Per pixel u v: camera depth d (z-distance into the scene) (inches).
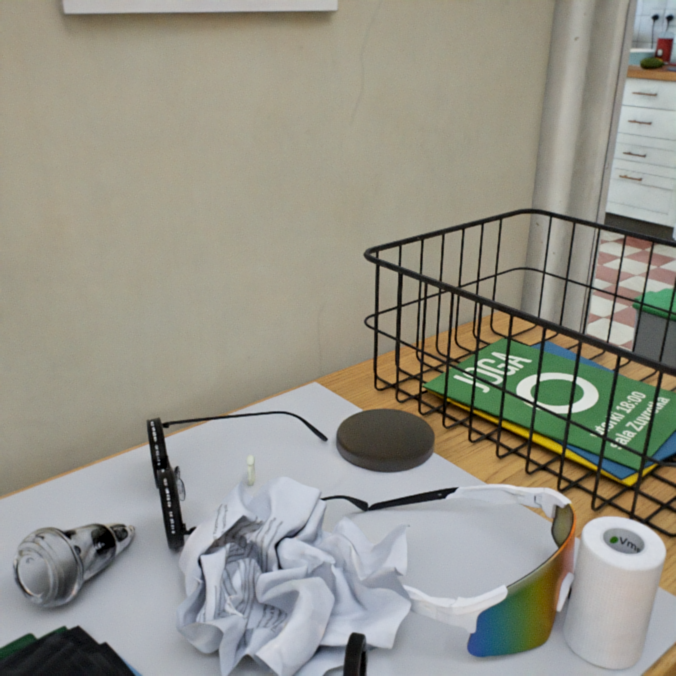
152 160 23.15
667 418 25.79
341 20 25.90
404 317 33.16
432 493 21.50
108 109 21.76
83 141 21.61
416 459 23.63
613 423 25.48
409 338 33.85
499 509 21.85
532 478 23.48
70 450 24.65
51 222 21.79
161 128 23.00
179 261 24.94
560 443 24.59
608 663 16.53
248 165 25.42
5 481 23.54
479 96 31.57
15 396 22.83
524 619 16.59
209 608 16.94
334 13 25.62
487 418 26.25
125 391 25.25
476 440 25.11
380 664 16.76
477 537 20.71
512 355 30.34
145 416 26.10
